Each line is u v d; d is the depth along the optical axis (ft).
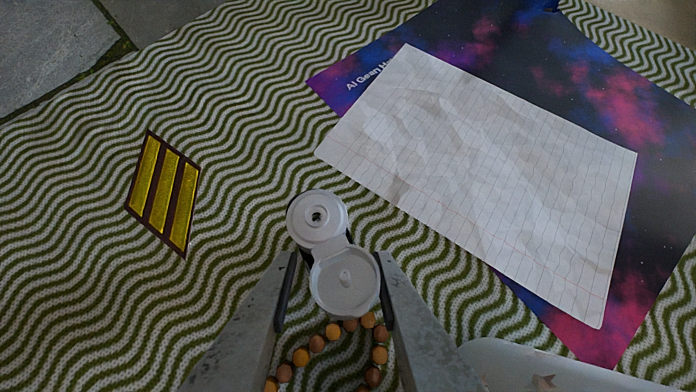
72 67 0.658
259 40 0.782
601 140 0.676
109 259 0.518
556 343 0.488
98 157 0.607
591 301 0.510
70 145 0.617
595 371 0.271
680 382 0.470
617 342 0.491
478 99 0.716
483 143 0.658
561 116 0.706
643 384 0.232
